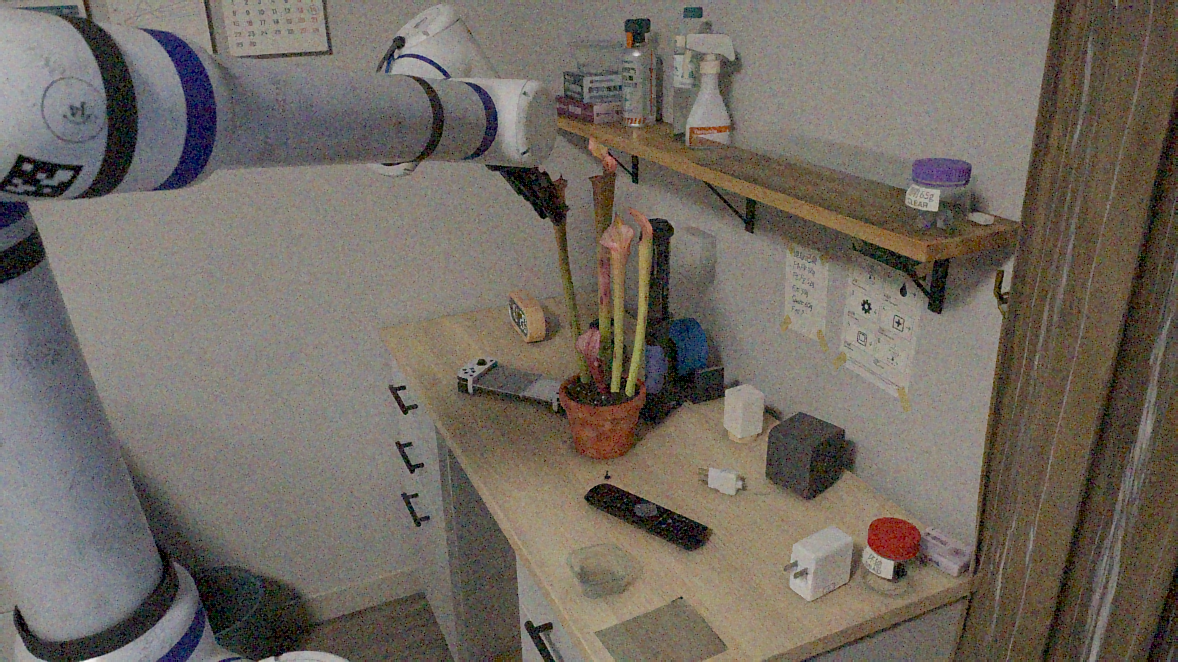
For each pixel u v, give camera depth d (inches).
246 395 73.80
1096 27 32.83
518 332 73.85
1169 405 31.04
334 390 76.93
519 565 49.63
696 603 42.25
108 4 59.60
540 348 71.01
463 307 79.31
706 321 67.95
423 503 74.81
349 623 83.71
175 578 31.96
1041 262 37.65
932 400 47.30
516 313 73.76
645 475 52.97
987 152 41.10
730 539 46.87
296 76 27.49
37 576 27.82
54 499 26.96
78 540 27.86
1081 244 33.71
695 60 57.92
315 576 82.59
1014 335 39.49
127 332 68.12
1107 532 37.31
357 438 79.45
